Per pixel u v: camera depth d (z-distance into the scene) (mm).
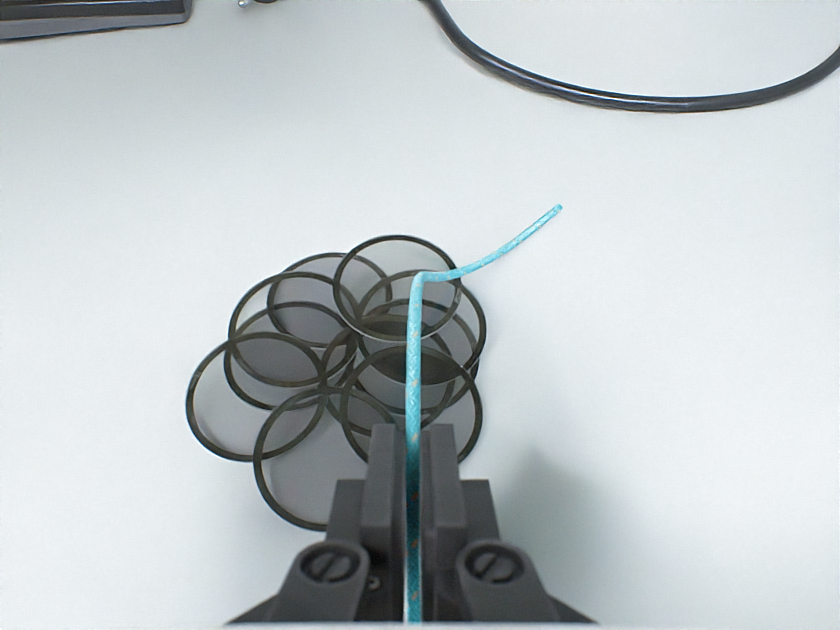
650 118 302
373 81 322
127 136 298
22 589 180
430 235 259
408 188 275
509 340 229
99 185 278
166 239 259
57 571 183
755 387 216
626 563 183
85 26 343
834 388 216
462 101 311
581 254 252
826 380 218
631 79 320
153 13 345
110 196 274
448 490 117
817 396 214
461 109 307
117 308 239
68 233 262
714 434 206
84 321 235
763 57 331
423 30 349
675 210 266
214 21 356
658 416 210
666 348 226
